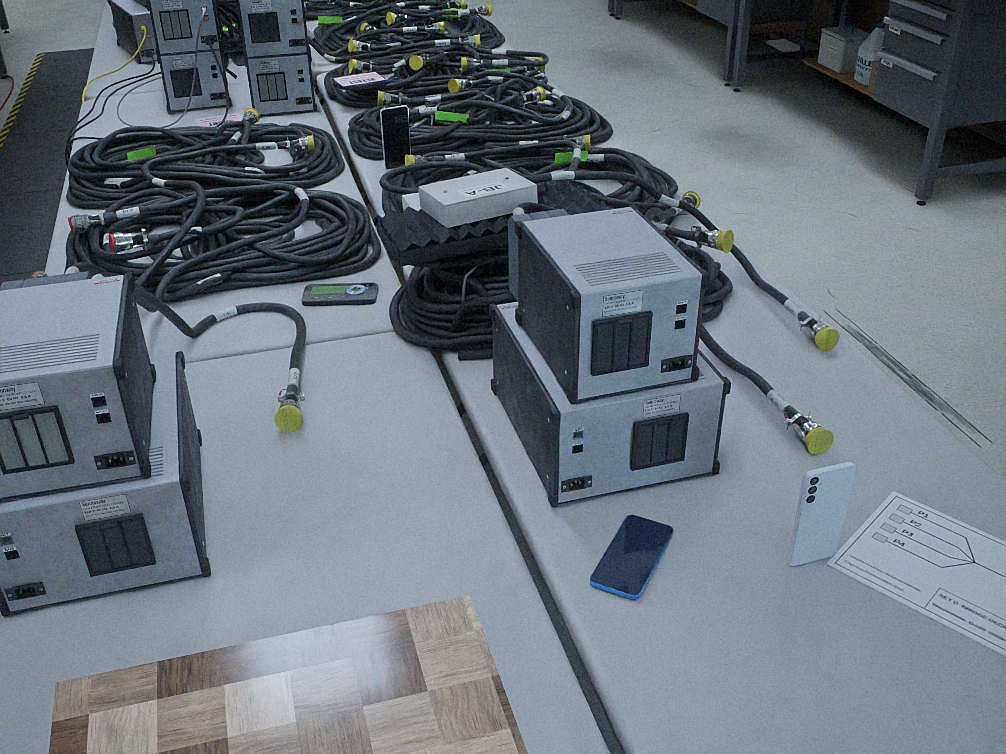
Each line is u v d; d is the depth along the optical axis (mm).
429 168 2582
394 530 1477
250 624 1323
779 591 1360
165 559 1361
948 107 4038
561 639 2260
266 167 2573
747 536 1454
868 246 3947
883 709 1191
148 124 3056
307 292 2086
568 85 5798
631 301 1364
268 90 3049
